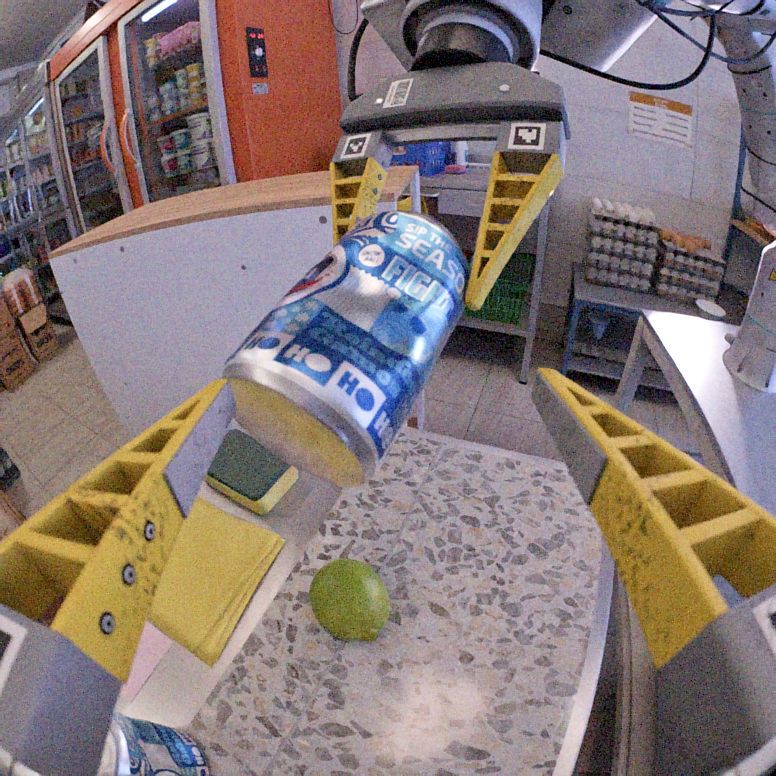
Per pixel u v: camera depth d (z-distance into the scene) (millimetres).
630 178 1329
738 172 1009
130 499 60
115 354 879
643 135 1182
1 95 1935
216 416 95
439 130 192
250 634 263
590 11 168
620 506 62
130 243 674
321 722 205
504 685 218
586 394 90
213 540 328
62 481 1339
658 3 130
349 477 147
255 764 173
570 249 1656
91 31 955
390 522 350
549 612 261
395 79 196
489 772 164
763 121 292
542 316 1921
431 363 159
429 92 182
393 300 155
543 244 1305
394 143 226
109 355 886
